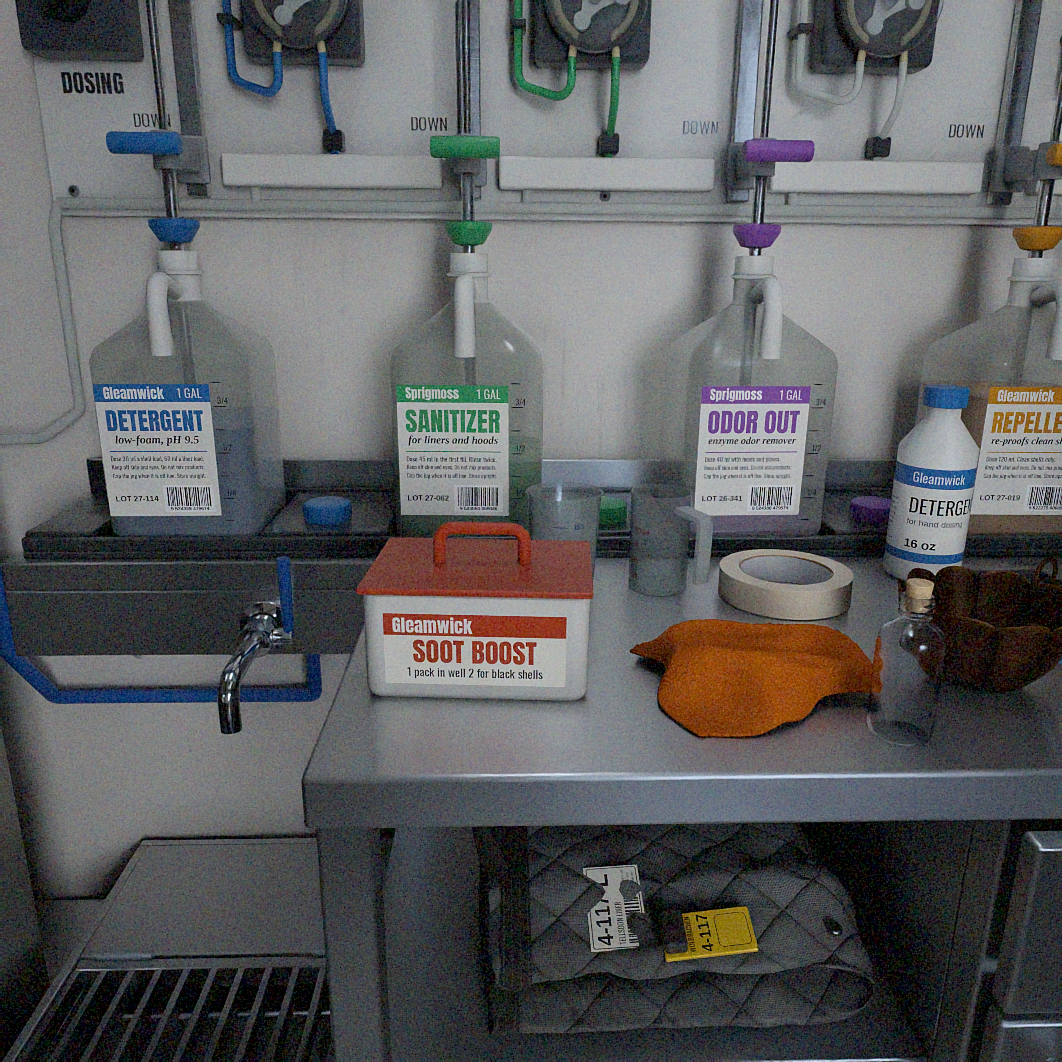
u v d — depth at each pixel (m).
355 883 0.534
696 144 0.942
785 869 0.729
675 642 0.609
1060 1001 0.538
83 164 0.928
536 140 0.936
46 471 1.044
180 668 1.124
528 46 0.909
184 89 0.898
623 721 0.563
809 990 0.674
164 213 0.945
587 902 0.701
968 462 0.777
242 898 1.067
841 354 1.034
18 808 1.175
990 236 1.000
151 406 0.837
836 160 0.931
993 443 0.875
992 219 0.974
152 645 0.883
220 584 0.866
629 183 0.929
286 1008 0.910
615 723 0.560
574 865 0.733
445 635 0.572
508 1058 0.634
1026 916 0.519
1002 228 0.998
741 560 0.795
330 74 0.911
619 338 1.020
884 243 0.999
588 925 0.685
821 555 0.888
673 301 1.010
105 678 1.124
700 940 0.663
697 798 0.509
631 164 0.923
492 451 0.859
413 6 0.895
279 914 1.041
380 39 0.903
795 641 0.605
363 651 0.662
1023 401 0.863
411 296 0.999
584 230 0.984
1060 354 0.847
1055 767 0.514
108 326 0.998
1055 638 0.564
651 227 0.986
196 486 0.861
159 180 0.935
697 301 1.011
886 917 0.709
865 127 0.942
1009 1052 0.549
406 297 0.999
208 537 0.865
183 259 0.857
